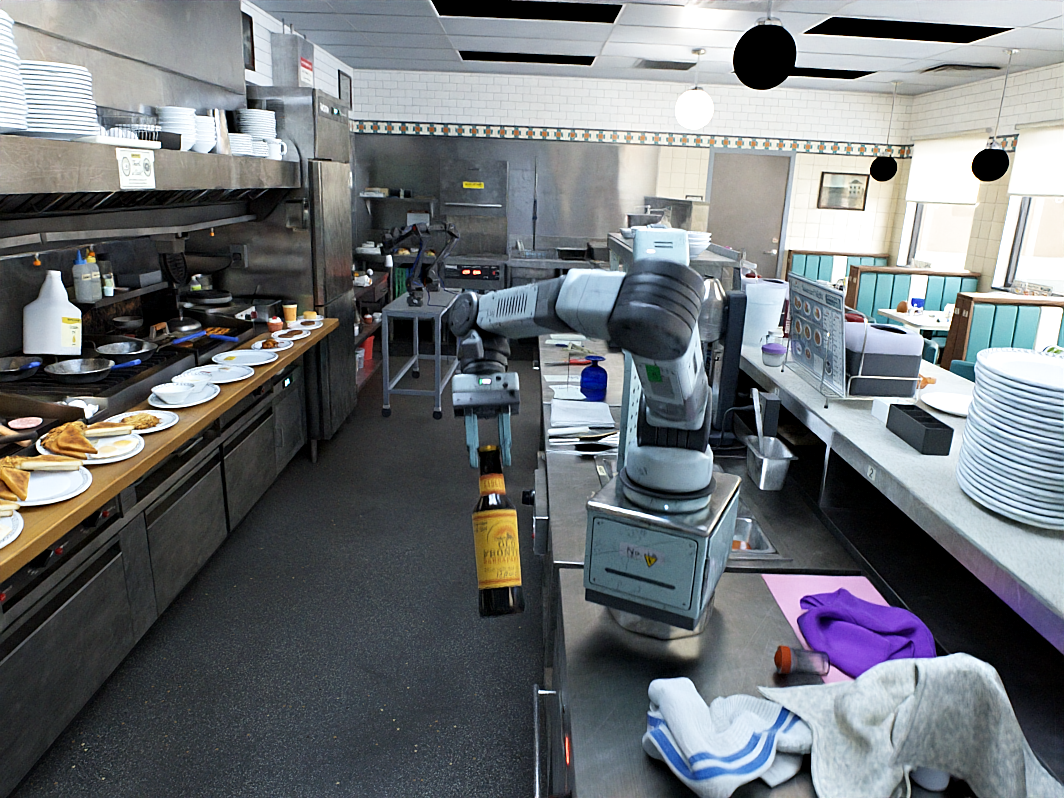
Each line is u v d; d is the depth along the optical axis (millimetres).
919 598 1401
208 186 2659
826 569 1502
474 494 3934
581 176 7829
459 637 2692
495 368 1045
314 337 3489
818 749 965
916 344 1838
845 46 5342
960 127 6754
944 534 1251
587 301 883
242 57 3526
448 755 2129
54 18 2111
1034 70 5748
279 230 3842
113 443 1955
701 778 886
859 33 4900
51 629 1874
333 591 2955
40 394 2225
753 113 7653
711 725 993
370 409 5299
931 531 1292
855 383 1872
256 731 2186
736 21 4741
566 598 1361
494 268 7383
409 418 5135
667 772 958
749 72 3433
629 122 7675
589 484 1887
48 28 2089
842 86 7278
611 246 3310
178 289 3465
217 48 3242
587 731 1027
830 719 1060
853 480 1779
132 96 2564
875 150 7766
